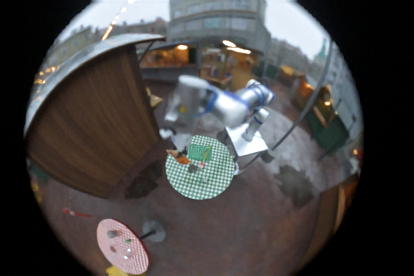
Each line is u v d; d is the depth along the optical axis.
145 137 1.937
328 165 1.317
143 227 1.132
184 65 4.040
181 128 0.350
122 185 1.631
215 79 2.756
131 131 1.551
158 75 5.443
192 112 0.309
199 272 0.542
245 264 0.531
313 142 2.225
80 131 0.689
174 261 0.726
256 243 0.838
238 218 1.278
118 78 0.896
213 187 0.783
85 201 1.096
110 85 0.850
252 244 0.848
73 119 0.540
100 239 0.274
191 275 0.481
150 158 2.086
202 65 2.568
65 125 0.439
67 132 0.489
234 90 3.964
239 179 1.770
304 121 3.148
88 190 0.922
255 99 0.313
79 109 0.584
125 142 1.523
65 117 0.413
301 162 1.791
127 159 1.712
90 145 0.897
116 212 1.218
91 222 0.798
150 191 1.629
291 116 3.269
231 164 0.913
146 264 0.256
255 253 0.671
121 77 0.926
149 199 1.525
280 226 0.919
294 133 2.552
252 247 0.798
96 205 1.161
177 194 1.624
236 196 1.558
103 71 0.652
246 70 4.408
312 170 1.512
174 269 0.579
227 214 1.356
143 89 1.344
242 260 0.629
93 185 1.037
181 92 0.268
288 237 0.620
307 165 1.675
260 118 0.756
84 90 0.548
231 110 0.260
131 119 1.444
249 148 0.975
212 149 1.026
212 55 2.192
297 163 1.799
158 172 1.890
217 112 0.297
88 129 0.804
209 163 0.928
